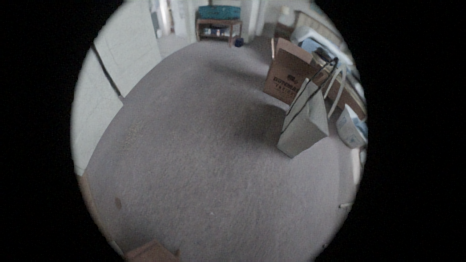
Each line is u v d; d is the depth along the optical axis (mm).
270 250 333
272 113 792
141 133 669
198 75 1023
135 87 970
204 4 1267
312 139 386
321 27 1163
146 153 596
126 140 632
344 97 660
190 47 1520
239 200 492
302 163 583
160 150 614
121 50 605
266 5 1685
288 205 458
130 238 305
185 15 1217
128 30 559
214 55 1304
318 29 1272
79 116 333
